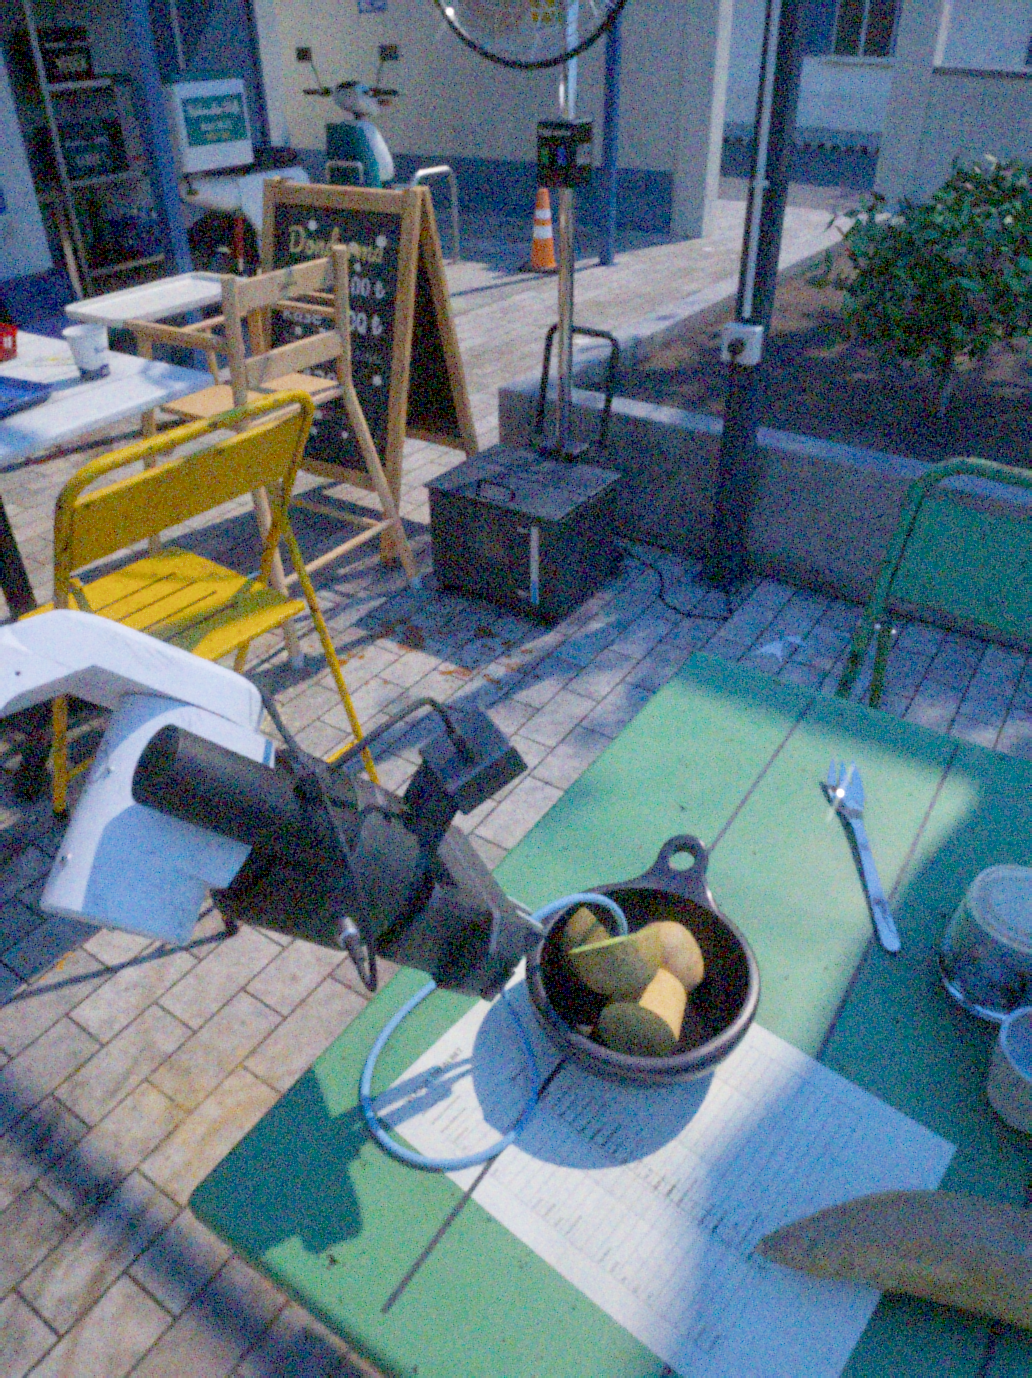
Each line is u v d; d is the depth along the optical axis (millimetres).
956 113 5440
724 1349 472
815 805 809
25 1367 1073
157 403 1727
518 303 5139
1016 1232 467
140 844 385
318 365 2617
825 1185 542
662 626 2419
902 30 5352
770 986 659
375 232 2385
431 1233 524
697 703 930
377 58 7381
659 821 796
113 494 1252
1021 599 1137
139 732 402
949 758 857
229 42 6115
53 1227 1212
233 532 2886
